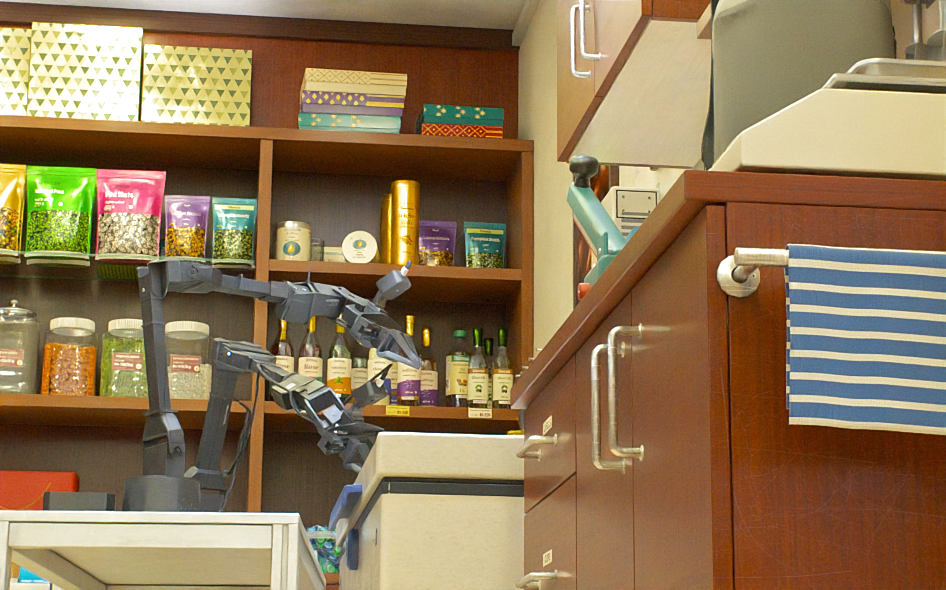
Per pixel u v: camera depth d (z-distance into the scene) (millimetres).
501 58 6504
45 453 6019
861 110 1904
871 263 1773
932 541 1808
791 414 1734
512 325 6151
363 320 3499
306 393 3637
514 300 6129
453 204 6358
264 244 5924
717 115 2376
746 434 1809
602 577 2279
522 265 6009
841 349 1755
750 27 2317
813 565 1789
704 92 3570
